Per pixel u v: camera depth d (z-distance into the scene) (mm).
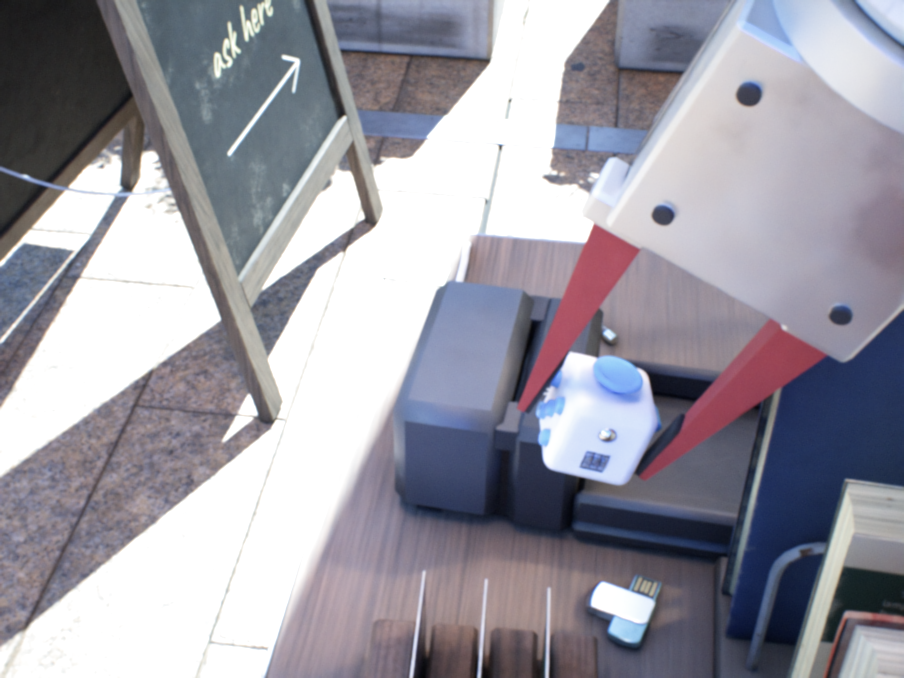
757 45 288
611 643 537
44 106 1751
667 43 2522
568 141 2347
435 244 773
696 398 643
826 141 298
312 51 1907
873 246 314
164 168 1511
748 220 323
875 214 307
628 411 428
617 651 534
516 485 567
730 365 405
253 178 1711
